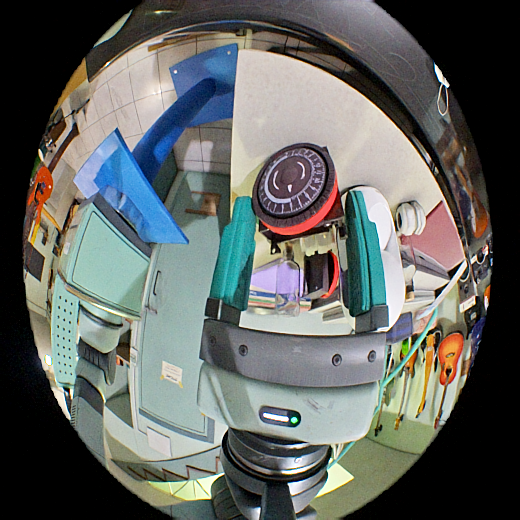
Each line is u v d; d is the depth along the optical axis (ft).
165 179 3.597
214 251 3.504
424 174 0.281
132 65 1.149
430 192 0.317
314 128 0.337
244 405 0.174
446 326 1.724
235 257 0.321
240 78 0.248
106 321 0.701
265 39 1.392
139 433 1.437
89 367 0.410
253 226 0.422
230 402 0.180
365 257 0.236
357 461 1.996
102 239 0.663
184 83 2.050
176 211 3.711
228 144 3.552
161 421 1.826
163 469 1.044
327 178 0.304
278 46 1.495
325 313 1.838
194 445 1.780
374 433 2.894
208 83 1.995
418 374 2.393
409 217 0.392
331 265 0.798
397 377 3.530
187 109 1.599
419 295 0.996
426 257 0.730
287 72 0.226
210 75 2.002
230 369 0.205
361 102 0.229
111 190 0.785
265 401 0.170
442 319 2.042
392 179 0.378
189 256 3.364
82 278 0.470
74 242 0.423
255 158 0.451
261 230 0.404
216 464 1.582
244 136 0.389
